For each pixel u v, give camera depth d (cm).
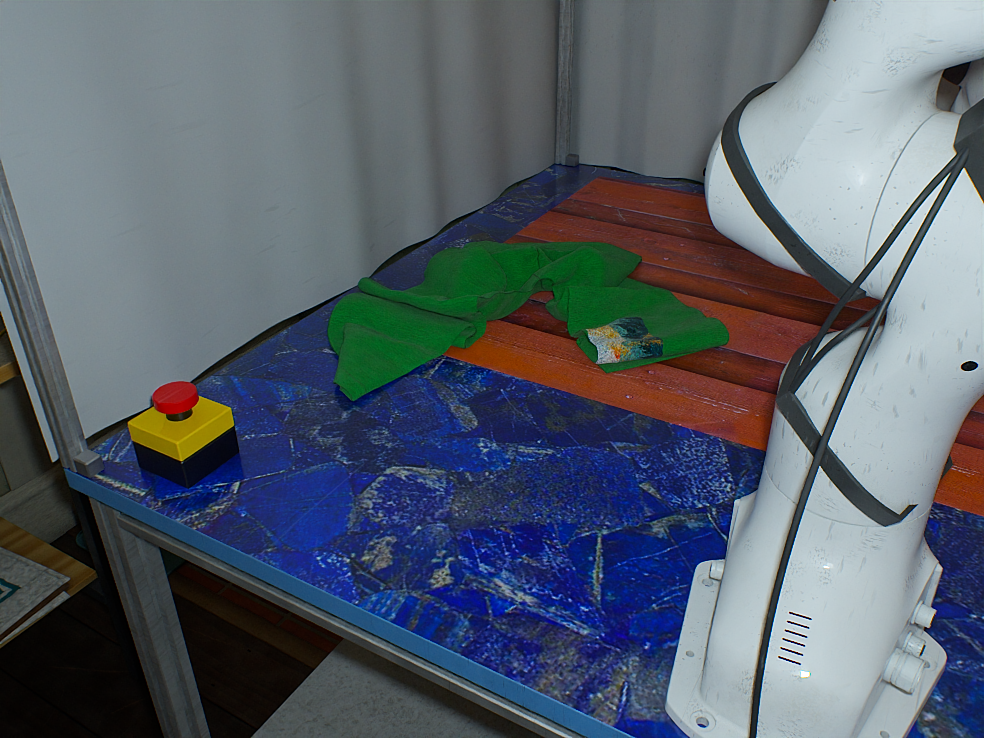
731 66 140.8
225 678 161.0
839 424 54.0
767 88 55.3
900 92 45.8
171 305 94.3
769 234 52.9
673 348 100.8
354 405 94.9
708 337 102.2
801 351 58.5
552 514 79.5
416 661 71.7
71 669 163.1
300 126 103.5
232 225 99.9
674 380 98.4
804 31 134.3
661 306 111.8
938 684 63.3
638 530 77.5
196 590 179.5
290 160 103.9
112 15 80.2
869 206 47.8
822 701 55.6
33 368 80.1
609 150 159.5
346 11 105.9
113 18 80.4
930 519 78.3
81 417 89.1
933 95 50.1
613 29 149.0
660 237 132.7
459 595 71.2
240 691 158.5
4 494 181.3
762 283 119.0
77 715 154.6
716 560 68.1
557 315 109.3
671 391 96.5
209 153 94.3
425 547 76.0
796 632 57.1
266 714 154.3
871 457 54.0
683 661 64.2
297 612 77.6
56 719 153.9
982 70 69.5
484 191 143.4
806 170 49.1
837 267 51.0
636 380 98.5
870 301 114.1
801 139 48.4
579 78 155.5
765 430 90.0
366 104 114.1
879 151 47.5
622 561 74.3
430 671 71.0
